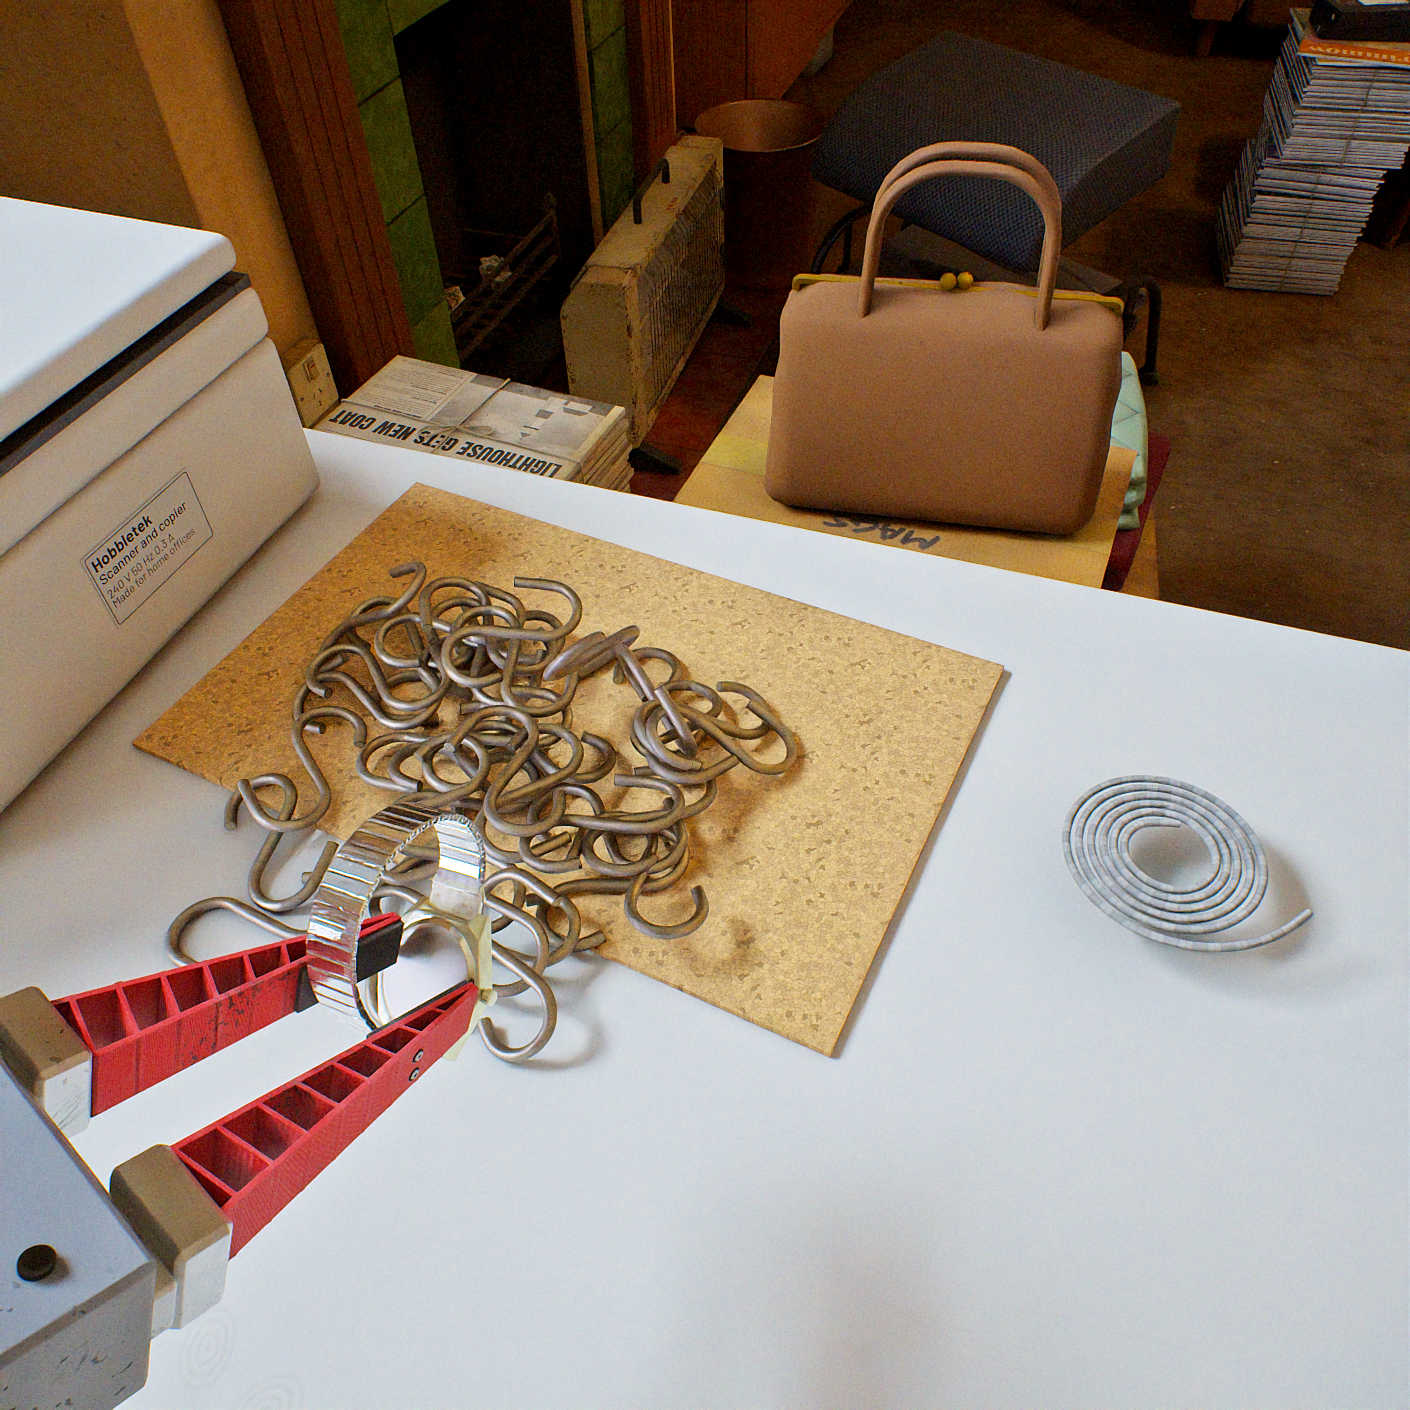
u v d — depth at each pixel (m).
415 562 0.525
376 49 1.394
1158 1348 0.338
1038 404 0.848
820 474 0.920
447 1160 0.380
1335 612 1.614
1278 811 0.469
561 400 1.144
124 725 0.516
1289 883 0.446
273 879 0.457
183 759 0.497
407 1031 0.278
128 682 0.534
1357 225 2.103
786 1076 0.397
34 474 0.448
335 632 0.537
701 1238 0.361
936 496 0.910
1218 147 2.693
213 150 1.200
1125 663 0.528
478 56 1.989
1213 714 0.506
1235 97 2.897
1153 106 1.614
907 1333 0.342
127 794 0.489
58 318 0.466
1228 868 0.427
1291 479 1.823
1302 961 0.423
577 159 2.063
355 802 0.479
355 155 1.348
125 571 0.503
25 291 0.482
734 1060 0.401
